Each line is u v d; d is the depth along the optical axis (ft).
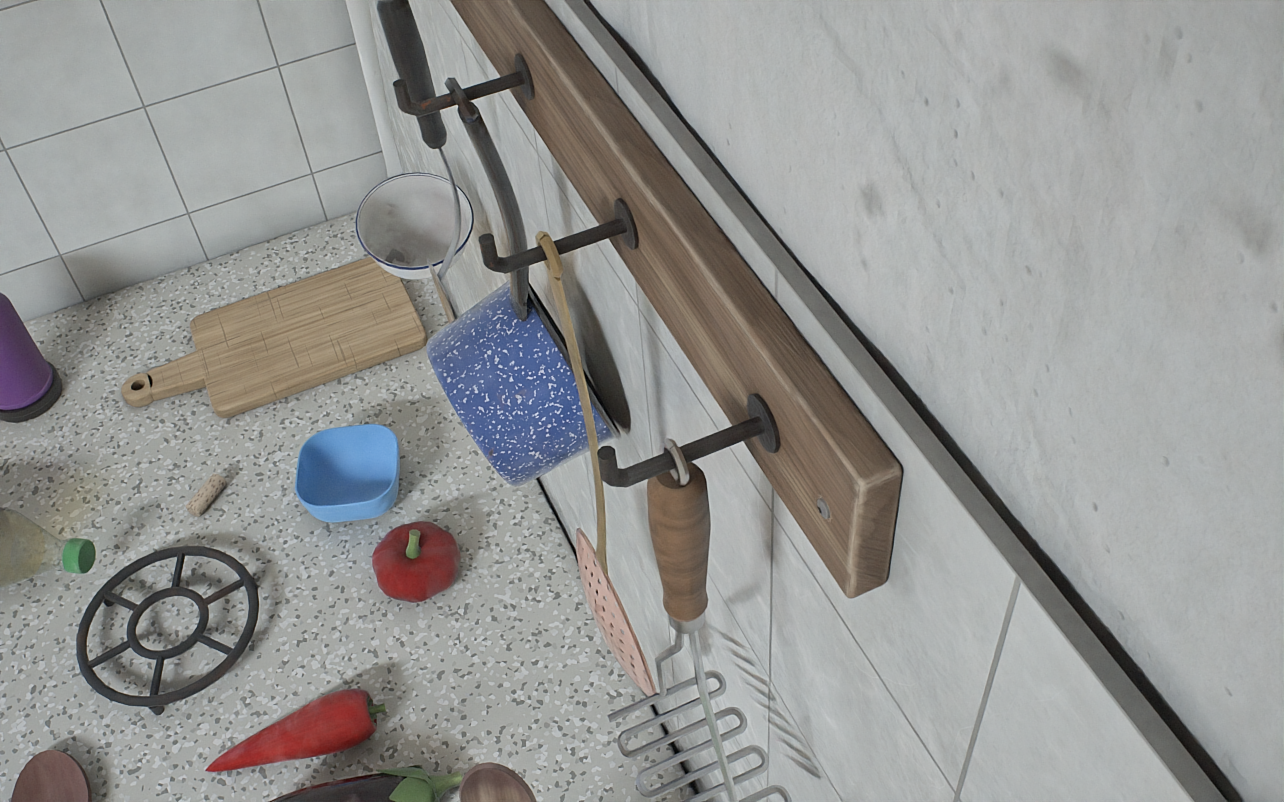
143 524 4.091
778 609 2.039
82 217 4.616
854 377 1.419
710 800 3.273
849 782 2.006
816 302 1.480
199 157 4.662
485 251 1.753
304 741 3.433
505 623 3.767
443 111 3.388
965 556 1.310
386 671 3.678
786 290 1.519
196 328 4.624
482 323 2.476
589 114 1.842
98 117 4.388
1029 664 1.257
